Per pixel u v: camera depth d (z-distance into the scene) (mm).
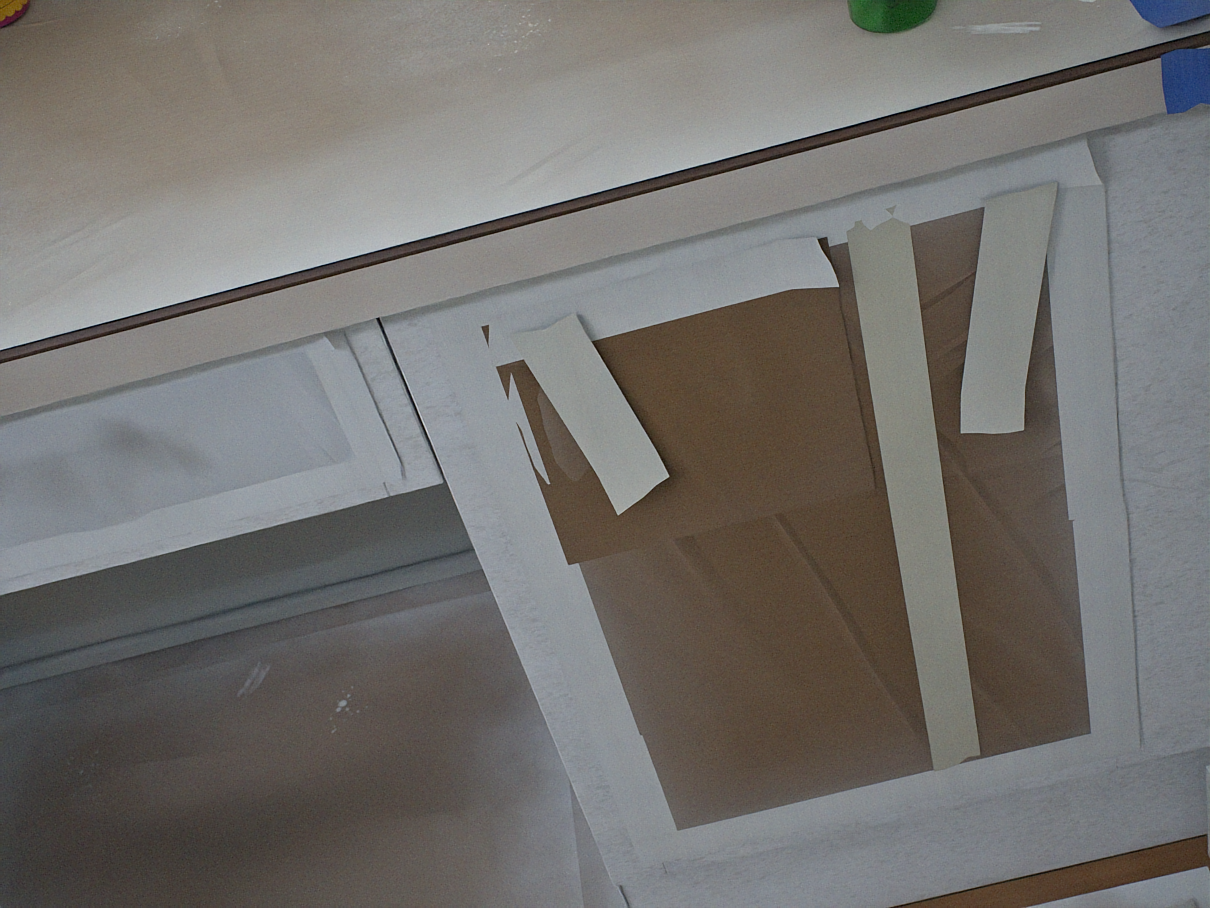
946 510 1179
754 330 1063
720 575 1196
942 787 1374
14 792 1840
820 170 967
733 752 1318
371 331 1036
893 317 1068
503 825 1665
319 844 1699
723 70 1021
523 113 1038
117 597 1898
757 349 1073
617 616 1212
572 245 981
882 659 1270
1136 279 1073
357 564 1905
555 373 1062
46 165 1127
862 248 1033
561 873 1612
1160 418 1149
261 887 1678
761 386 1092
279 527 1859
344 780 1749
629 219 974
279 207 1026
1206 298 1089
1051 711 1329
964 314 1074
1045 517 1195
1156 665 1310
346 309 992
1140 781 1436
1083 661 1296
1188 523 1216
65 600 1893
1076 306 1079
